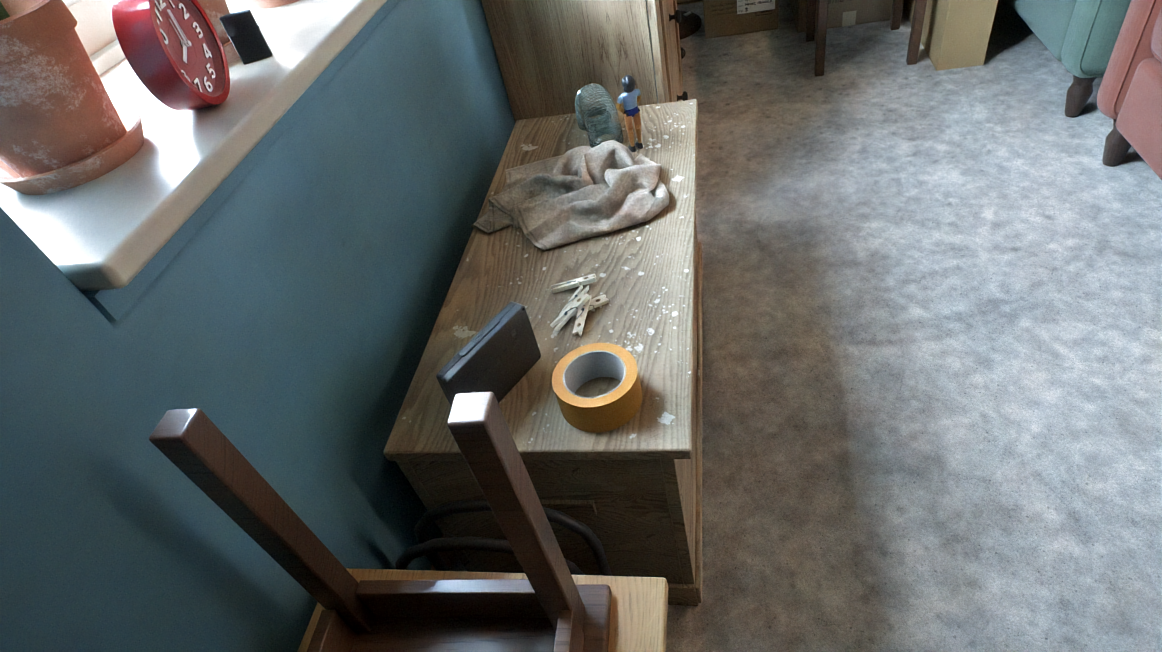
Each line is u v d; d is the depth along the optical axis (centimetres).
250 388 75.8
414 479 94.8
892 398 135.6
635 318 98.4
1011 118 197.9
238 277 74.7
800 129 214.7
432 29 127.7
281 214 82.3
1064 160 179.7
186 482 66.6
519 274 110.9
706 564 117.9
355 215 98.4
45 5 61.7
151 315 63.5
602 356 88.3
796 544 117.6
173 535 64.9
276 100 77.9
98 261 56.2
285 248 82.7
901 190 183.1
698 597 108.7
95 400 57.7
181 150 69.8
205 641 68.2
